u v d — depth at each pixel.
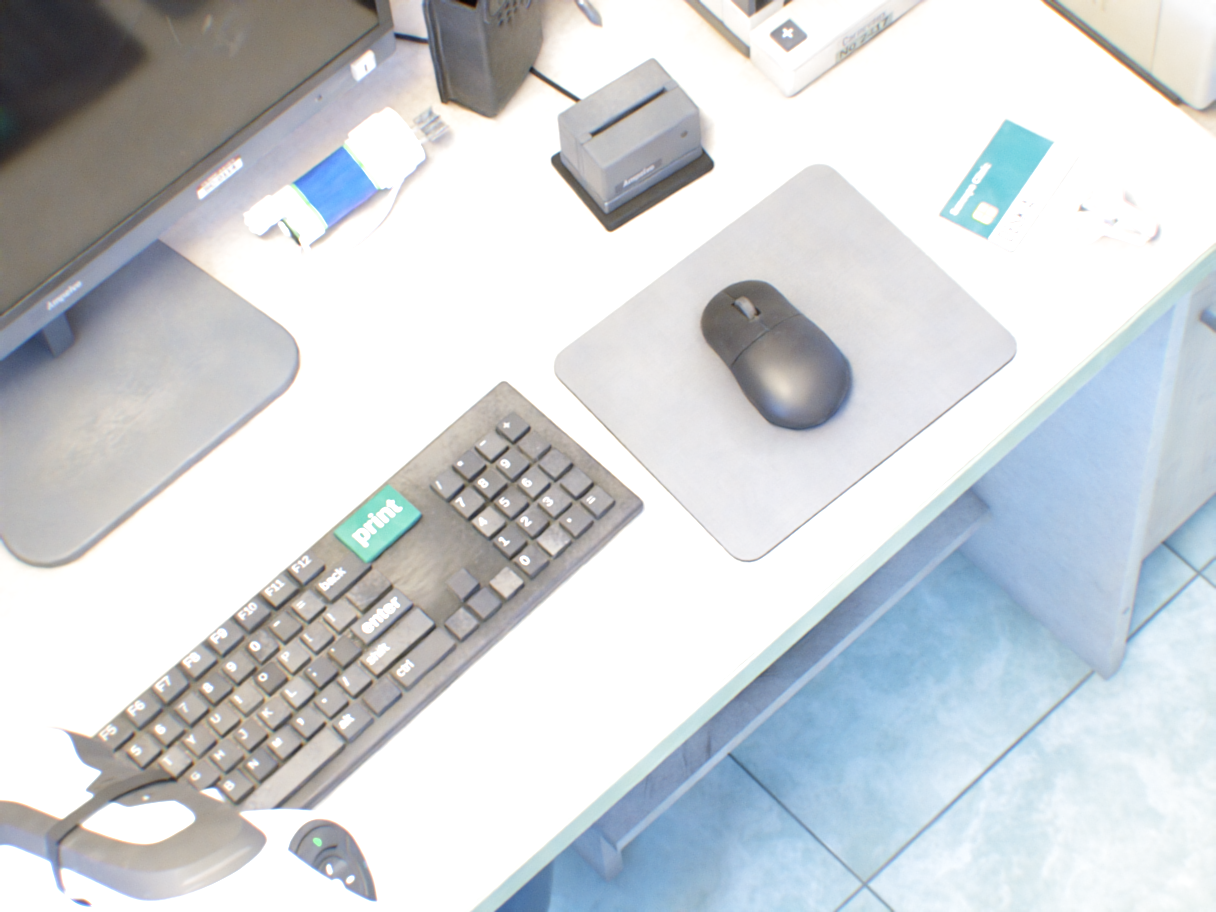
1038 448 2.552
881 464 2.005
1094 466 2.494
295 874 1.340
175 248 2.108
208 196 2.004
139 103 1.886
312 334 2.071
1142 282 2.059
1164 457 2.593
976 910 2.656
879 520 1.987
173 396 2.042
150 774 1.420
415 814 1.909
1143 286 2.057
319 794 1.907
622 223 2.094
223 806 1.375
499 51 2.082
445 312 2.074
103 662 1.967
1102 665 2.731
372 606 1.961
